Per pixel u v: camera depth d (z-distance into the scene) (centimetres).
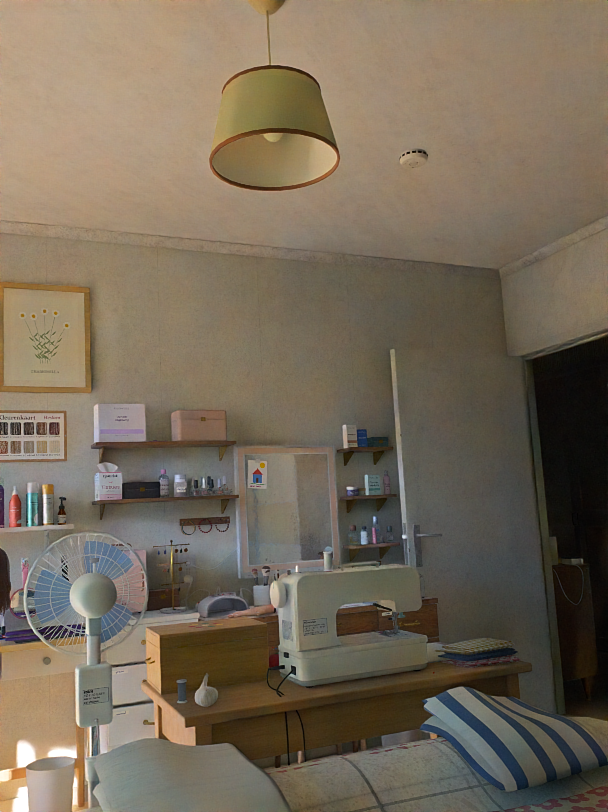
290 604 205.3
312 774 156.7
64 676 341.0
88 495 356.4
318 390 412.1
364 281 433.7
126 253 380.6
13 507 332.6
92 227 369.4
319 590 205.9
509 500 432.3
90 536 354.1
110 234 376.0
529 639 424.4
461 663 215.6
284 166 221.6
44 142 286.0
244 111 192.1
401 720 201.5
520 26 232.1
